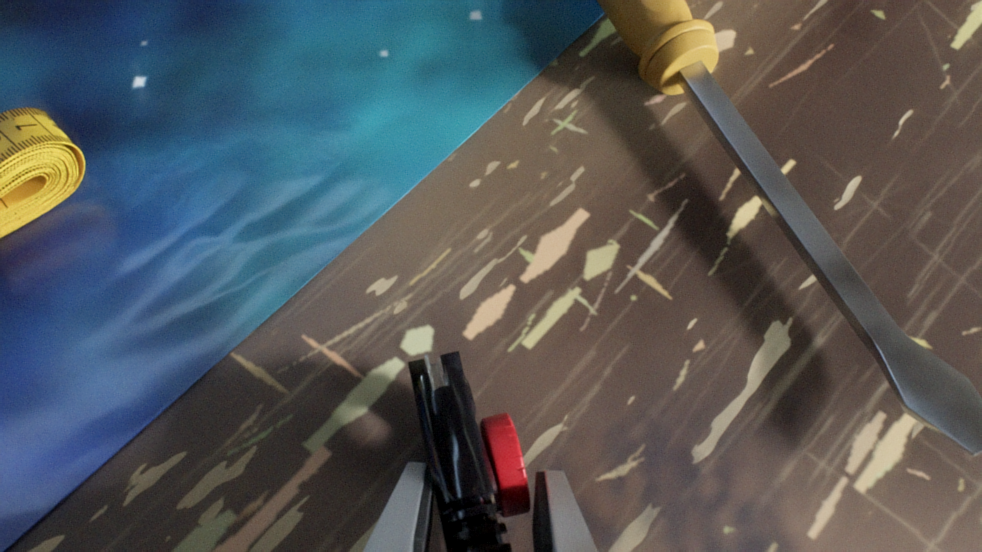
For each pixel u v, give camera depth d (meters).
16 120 0.273
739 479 0.243
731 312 0.268
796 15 0.327
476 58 0.316
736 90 0.310
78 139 0.297
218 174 0.291
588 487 0.241
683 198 0.288
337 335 0.264
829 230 0.282
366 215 0.283
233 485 0.242
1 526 0.236
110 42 0.318
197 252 0.276
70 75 0.310
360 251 0.278
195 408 0.252
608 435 0.249
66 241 0.278
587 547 0.176
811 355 0.261
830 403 0.254
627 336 0.264
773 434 0.249
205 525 0.236
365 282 0.272
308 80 0.311
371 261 0.276
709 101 0.287
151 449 0.247
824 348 0.262
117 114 0.302
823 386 0.256
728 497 0.240
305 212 0.284
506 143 0.299
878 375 0.258
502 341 0.263
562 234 0.281
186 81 0.310
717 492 0.241
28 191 0.277
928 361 0.242
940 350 0.262
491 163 0.295
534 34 0.322
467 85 0.310
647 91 0.310
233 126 0.300
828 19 0.326
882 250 0.278
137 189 0.288
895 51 0.318
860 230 0.282
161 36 0.320
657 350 0.261
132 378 0.256
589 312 0.267
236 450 0.246
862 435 0.249
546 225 0.283
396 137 0.299
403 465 0.244
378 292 0.271
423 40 0.320
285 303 0.269
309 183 0.289
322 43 0.319
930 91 0.309
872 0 0.330
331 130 0.300
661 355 0.261
